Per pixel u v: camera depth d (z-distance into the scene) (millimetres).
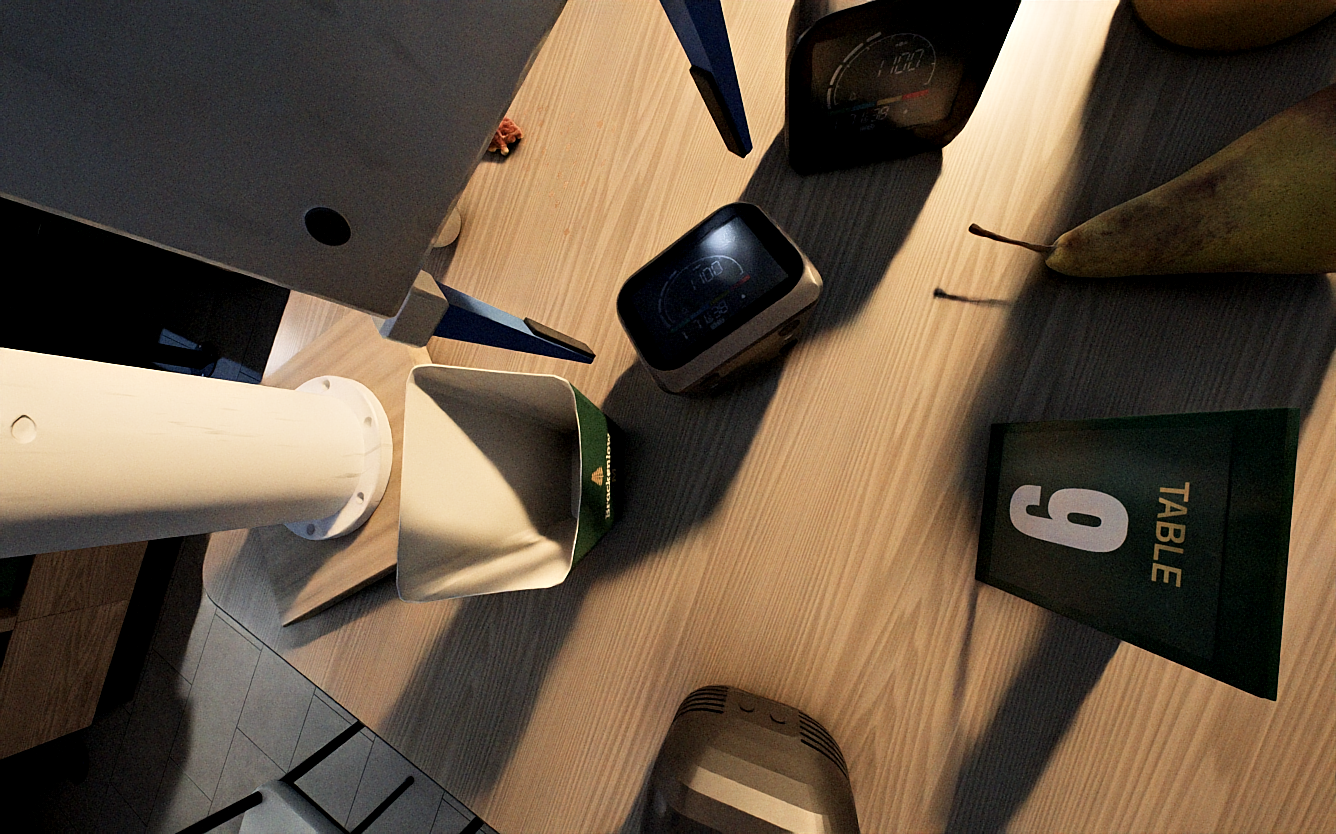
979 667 194
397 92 63
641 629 244
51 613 1325
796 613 219
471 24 62
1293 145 136
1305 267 148
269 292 1541
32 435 158
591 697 250
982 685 193
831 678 212
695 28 98
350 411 287
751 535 229
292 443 242
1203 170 154
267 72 54
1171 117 188
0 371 159
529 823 256
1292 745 162
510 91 71
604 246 271
